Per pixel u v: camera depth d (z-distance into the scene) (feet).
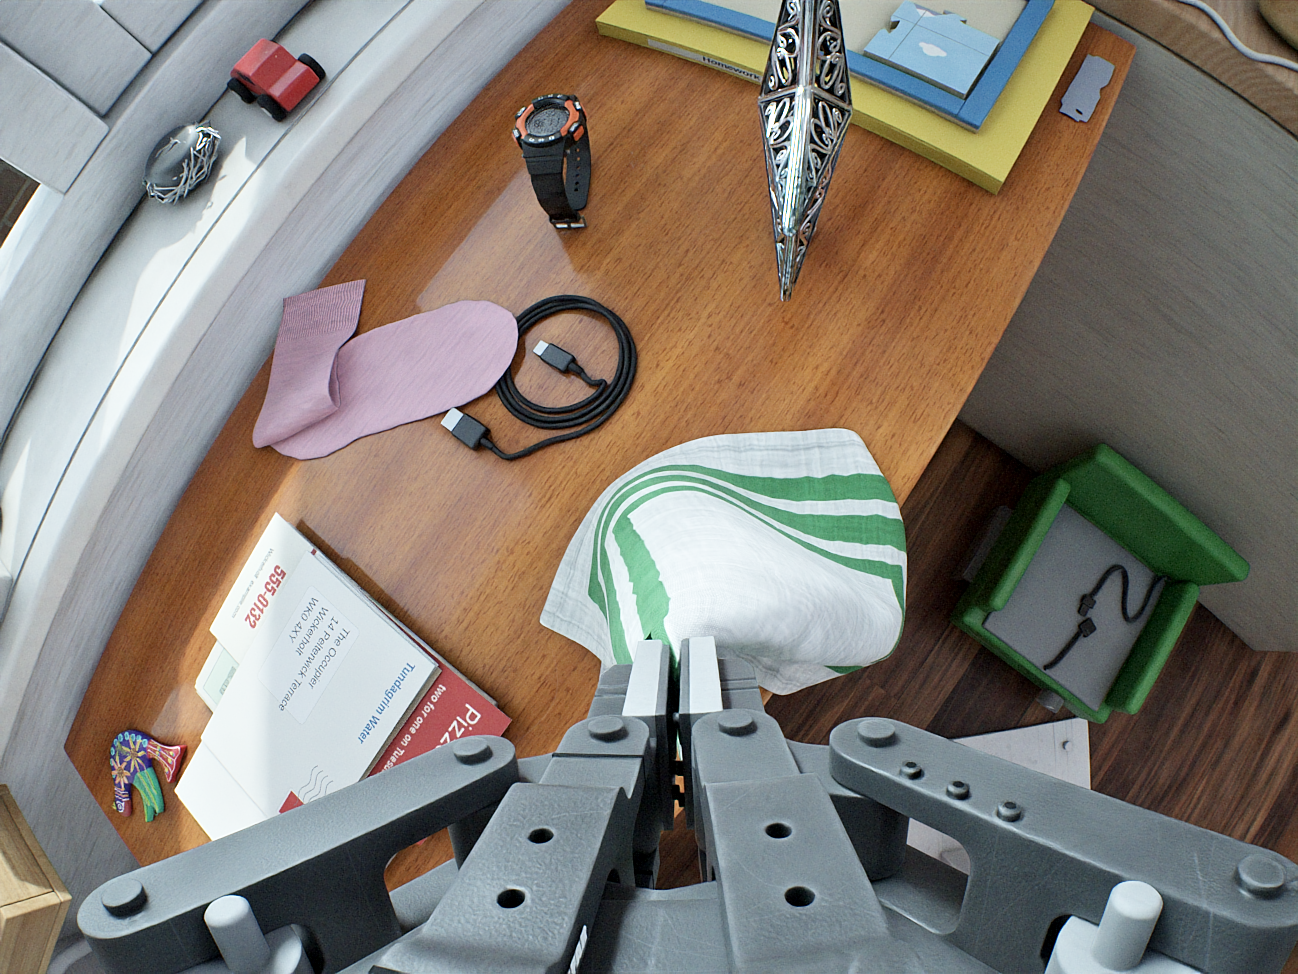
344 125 1.105
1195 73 0.949
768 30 1.128
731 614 0.463
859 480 1.011
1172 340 1.798
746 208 1.157
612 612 0.710
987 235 1.036
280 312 1.414
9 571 1.139
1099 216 1.624
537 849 0.177
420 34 1.083
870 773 0.224
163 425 1.306
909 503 3.630
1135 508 2.518
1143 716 3.070
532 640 1.133
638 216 1.208
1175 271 1.545
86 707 1.399
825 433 1.051
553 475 1.168
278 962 0.172
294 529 1.259
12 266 1.051
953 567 3.514
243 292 1.286
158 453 1.336
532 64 1.344
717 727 0.275
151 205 1.187
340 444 1.284
